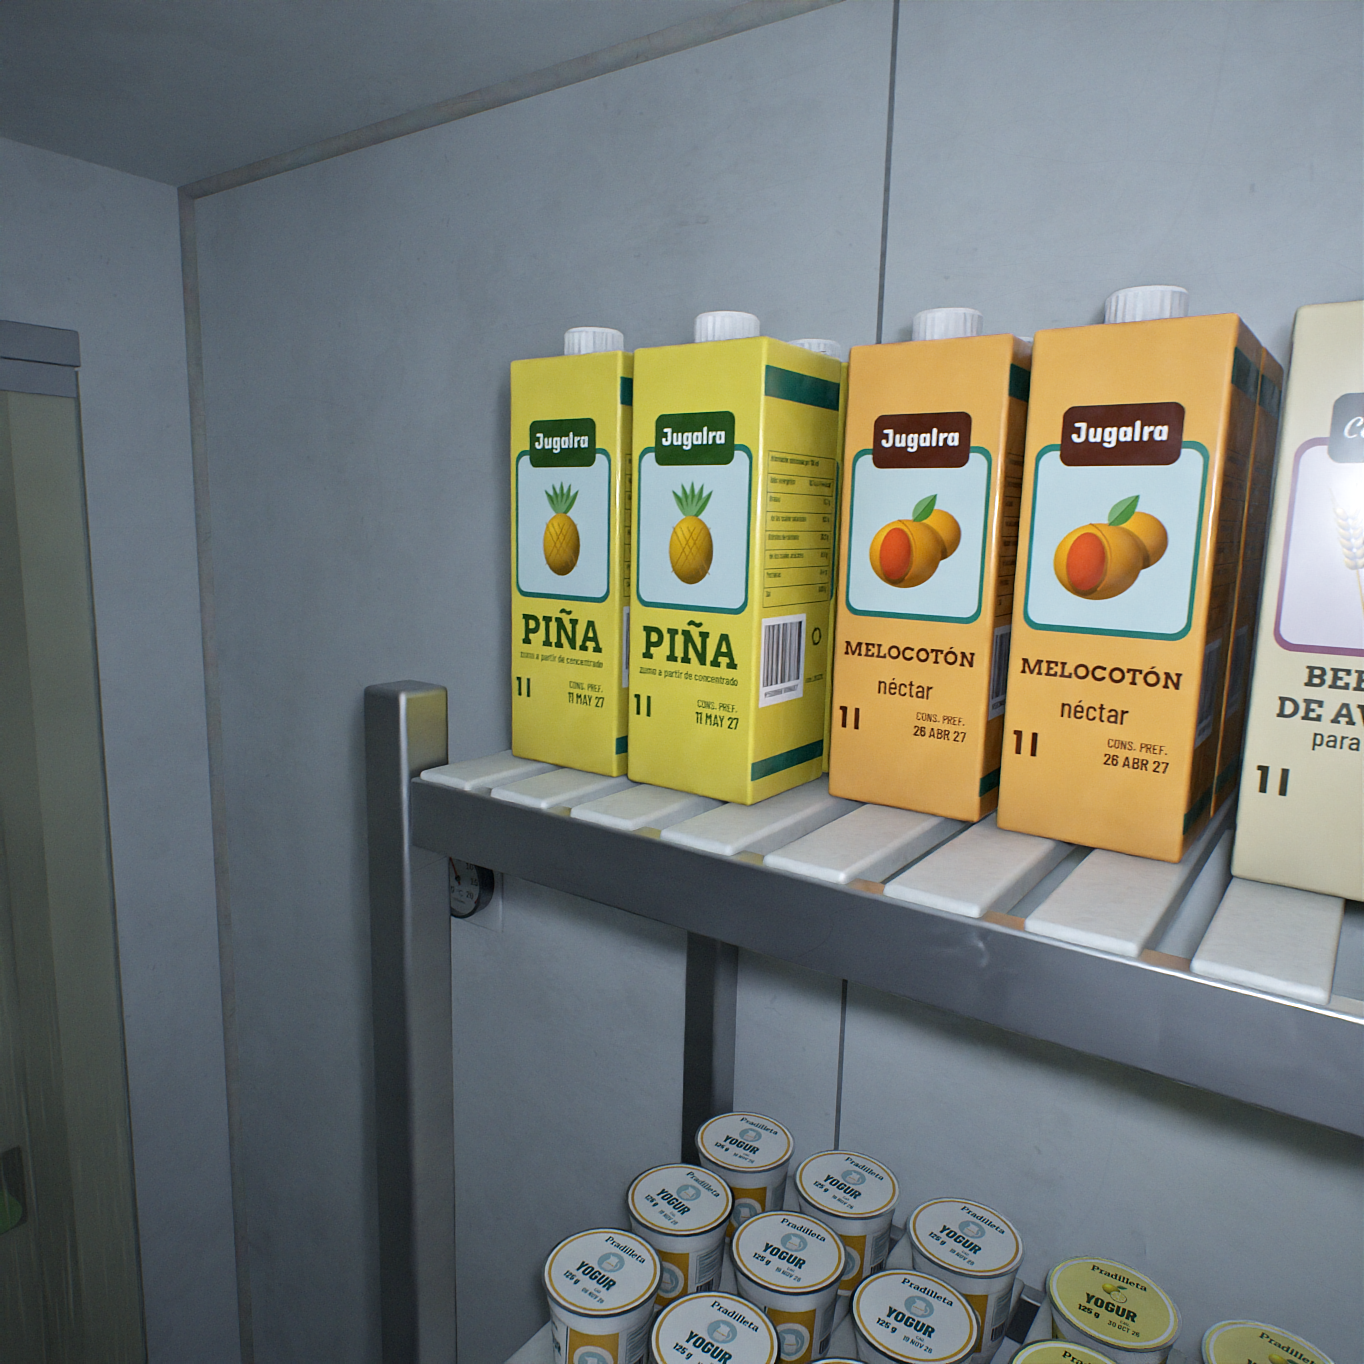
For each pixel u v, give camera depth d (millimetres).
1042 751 410
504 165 851
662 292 773
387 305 957
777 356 425
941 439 420
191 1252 1279
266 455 1099
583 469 482
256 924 1226
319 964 1156
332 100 872
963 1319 564
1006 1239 628
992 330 632
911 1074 727
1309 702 352
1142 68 567
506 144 847
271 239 1049
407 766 502
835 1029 760
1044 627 404
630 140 774
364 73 817
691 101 739
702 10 703
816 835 412
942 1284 589
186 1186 1263
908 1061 728
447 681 970
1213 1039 298
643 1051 878
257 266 1069
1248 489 423
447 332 914
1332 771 350
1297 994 286
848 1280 658
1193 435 365
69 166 1028
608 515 476
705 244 746
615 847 428
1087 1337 558
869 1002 741
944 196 640
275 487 1097
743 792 450
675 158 752
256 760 1183
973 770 430
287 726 1137
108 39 767
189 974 1234
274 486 1097
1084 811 403
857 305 682
